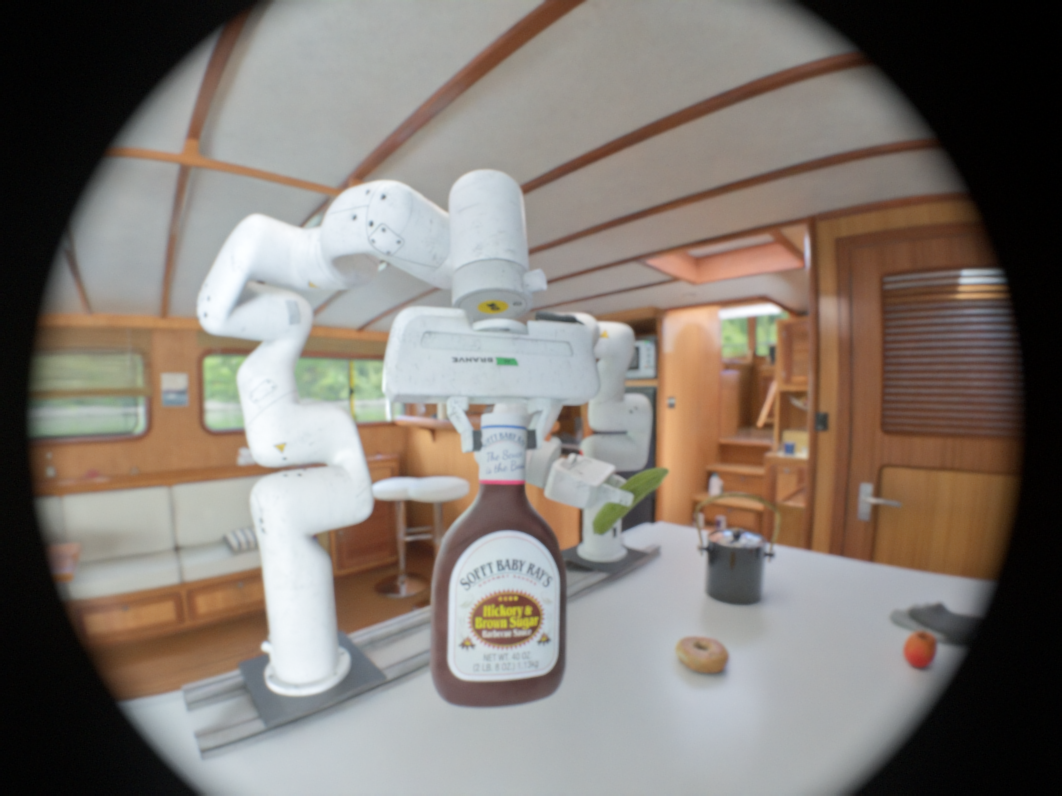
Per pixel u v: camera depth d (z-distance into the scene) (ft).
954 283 3.928
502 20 2.246
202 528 8.593
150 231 4.830
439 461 11.551
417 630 2.653
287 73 2.546
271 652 2.003
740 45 2.343
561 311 11.392
